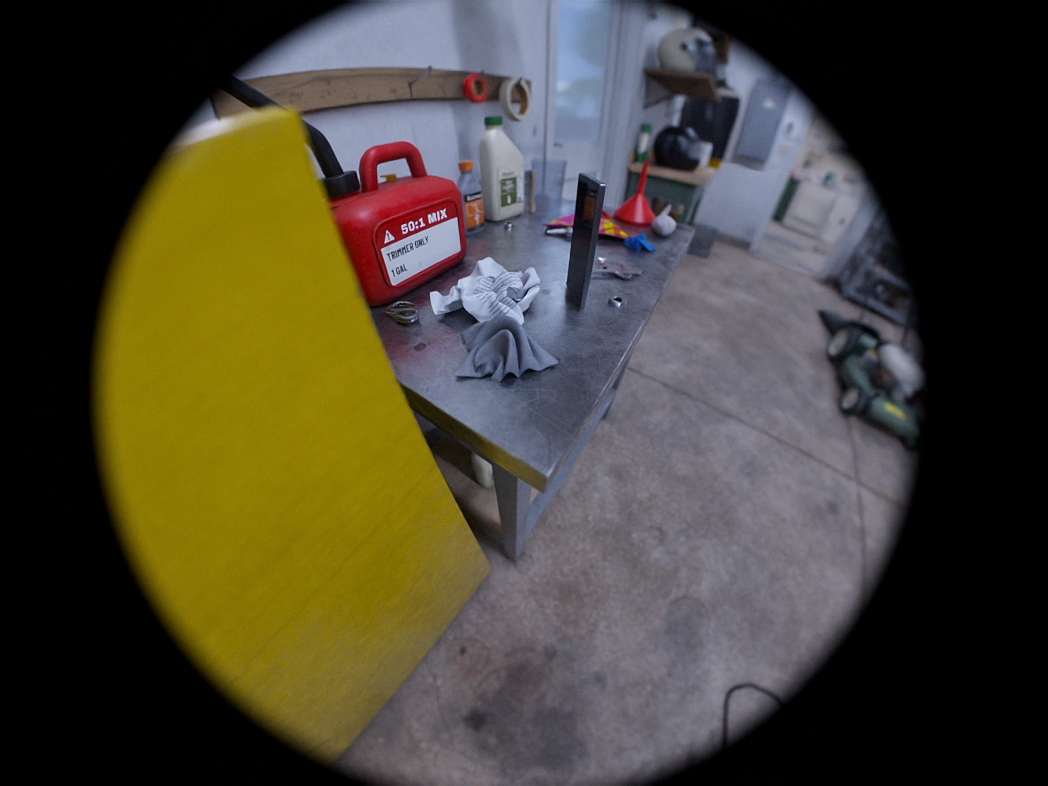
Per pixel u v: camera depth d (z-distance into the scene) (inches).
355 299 5.04
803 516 36.71
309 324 4.48
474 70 19.65
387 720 23.34
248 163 2.63
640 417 52.10
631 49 38.63
